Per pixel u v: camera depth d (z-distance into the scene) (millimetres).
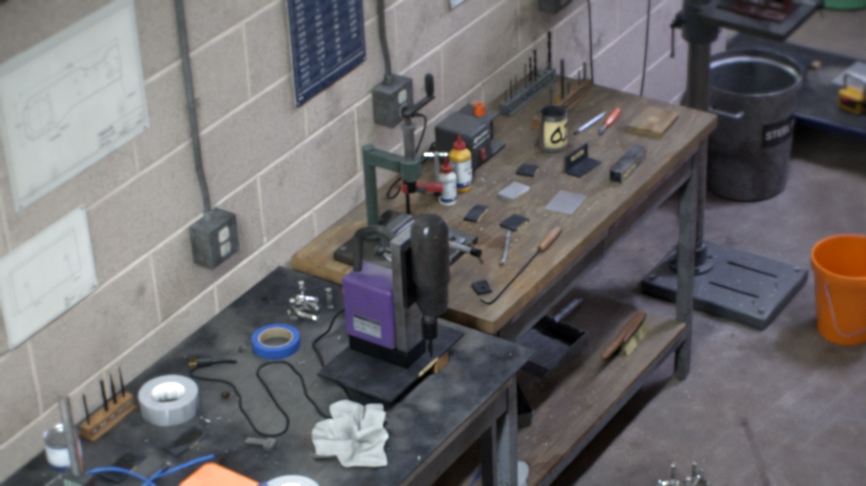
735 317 6159
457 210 5041
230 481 4138
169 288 4503
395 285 4268
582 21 5899
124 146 4209
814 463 5568
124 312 4383
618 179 5142
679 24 5872
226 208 4603
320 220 4972
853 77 6880
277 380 4444
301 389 4412
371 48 4938
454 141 5162
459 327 4597
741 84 6854
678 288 5734
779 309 6184
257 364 4499
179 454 4221
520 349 4515
